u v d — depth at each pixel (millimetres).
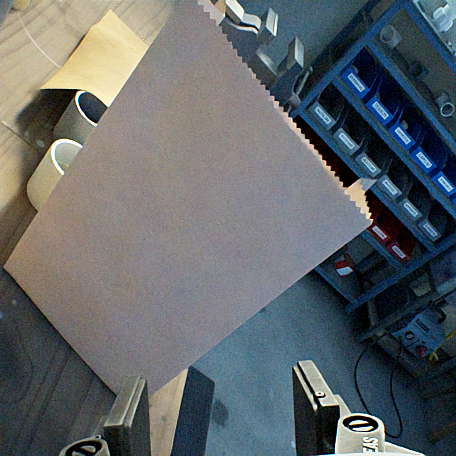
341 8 2288
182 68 364
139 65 374
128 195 420
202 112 366
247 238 396
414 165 2368
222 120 362
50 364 512
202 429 1775
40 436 471
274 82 1172
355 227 364
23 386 482
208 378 1918
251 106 349
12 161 609
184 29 350
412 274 3121
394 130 2308
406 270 2735
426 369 3353
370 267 3134
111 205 431
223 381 1971
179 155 387
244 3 2330
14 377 481
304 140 437
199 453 1713
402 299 2811
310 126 2322
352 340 2853
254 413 2004
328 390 148
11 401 468
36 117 675
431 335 2862
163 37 358
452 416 3266
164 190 405
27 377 489
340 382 2550
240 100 351
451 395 3421
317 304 2781
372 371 2835
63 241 469
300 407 162
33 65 723
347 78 2199
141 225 427
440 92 2320
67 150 604
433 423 3034
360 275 3183
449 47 2129
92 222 447
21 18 758
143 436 160
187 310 448
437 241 2739
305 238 380
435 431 2881
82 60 777
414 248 3005
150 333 474
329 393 146
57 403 497
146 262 441
